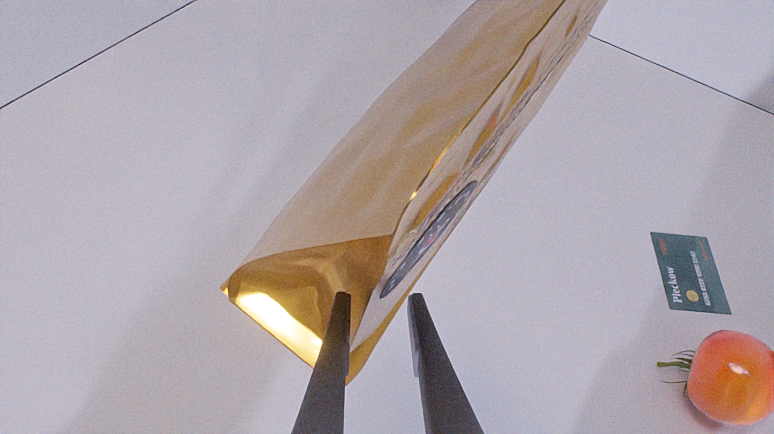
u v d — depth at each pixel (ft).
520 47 0.459
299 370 1.680
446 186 0.427
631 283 1.923
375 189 0.468
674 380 1.729
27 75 2.252
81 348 1.681
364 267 0.653
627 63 2.618
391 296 0.654
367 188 0.482
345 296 0.677
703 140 2.349
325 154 2.184
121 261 1.860
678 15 2.463
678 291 1.910
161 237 1.922
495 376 1.703
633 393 1.697
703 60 2.507
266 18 2.660
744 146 2.342
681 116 2.427
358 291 0.684
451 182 0.430
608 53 2.654
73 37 2.326
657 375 1.735
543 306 1.852
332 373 0.538
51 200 1.985
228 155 2.153
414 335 0.611
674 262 1.978
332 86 2.412
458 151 0.386
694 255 2.001
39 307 1.749
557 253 1.977
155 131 2.203
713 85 2.542
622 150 2.288
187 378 1.647
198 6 2.684
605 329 1.816
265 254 0.595
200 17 2.636
